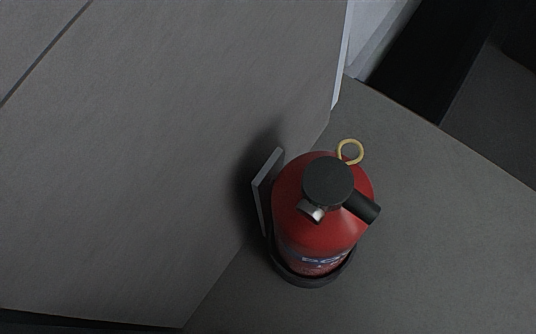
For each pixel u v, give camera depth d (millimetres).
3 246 184
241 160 394
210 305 589
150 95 217
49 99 161
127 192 253
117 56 179
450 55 877
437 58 879
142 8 174
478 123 606
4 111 145
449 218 577
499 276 546
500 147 592
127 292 341
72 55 158
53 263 227
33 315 509
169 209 320
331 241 356
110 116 199
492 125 603
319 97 504
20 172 169
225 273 598
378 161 611
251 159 418
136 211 277
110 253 278
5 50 131
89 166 207
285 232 371
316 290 576
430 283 558
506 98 611
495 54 632
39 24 137
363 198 327
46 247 214
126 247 294
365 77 798
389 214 590
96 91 181
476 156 594
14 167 165
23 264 204
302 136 541
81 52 161
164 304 448
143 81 205
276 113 403
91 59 167
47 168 182
